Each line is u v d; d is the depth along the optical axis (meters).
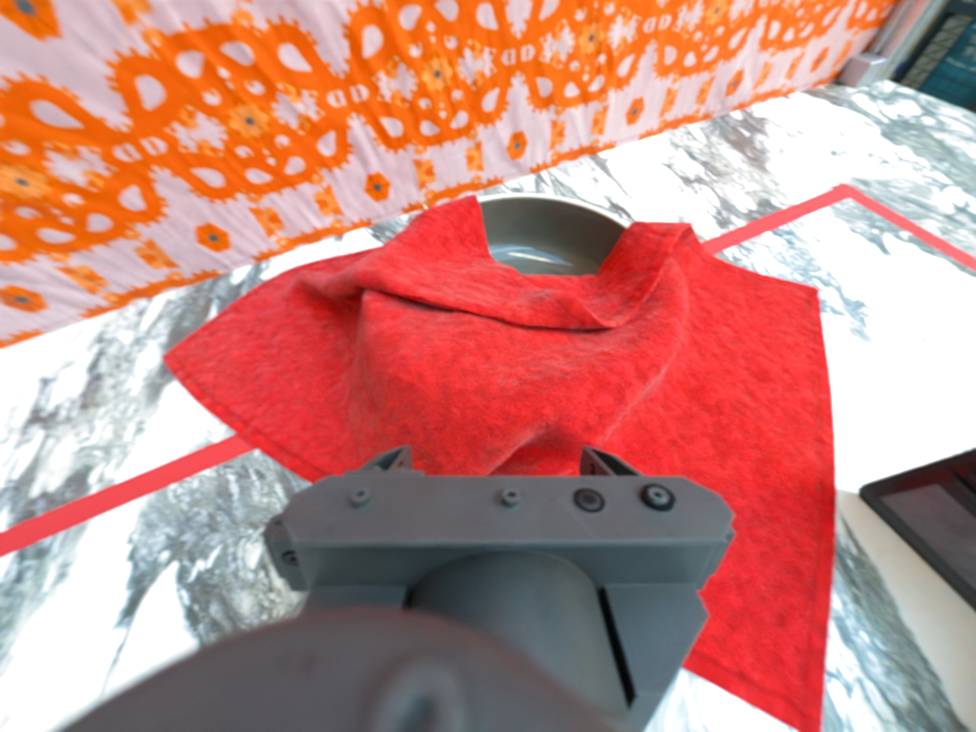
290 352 0.339
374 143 0.374
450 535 0.082
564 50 0.385
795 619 0.215
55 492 0.280
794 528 0.241
